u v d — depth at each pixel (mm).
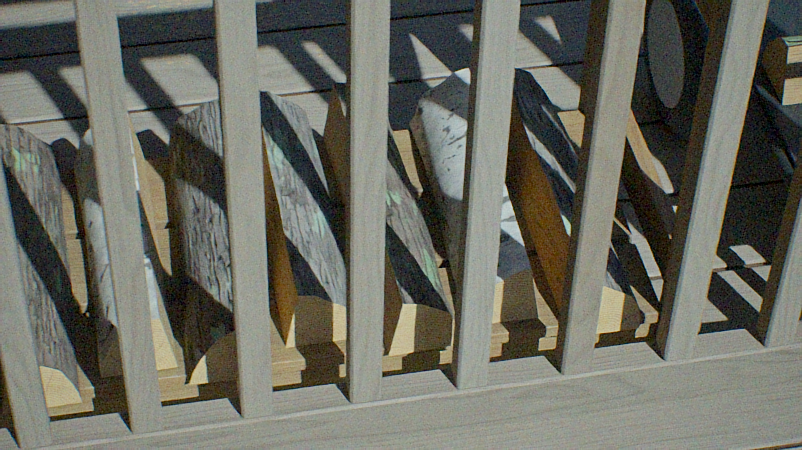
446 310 1972
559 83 2554
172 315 2034
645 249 2321
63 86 2524
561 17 2661
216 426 1897
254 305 1778
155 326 1925
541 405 1979
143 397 1843
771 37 2333
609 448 2088
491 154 1693
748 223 2359
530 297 2016
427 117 2222
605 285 1977
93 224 2067
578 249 1815
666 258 2089
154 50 2586
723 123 1725
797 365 2019
